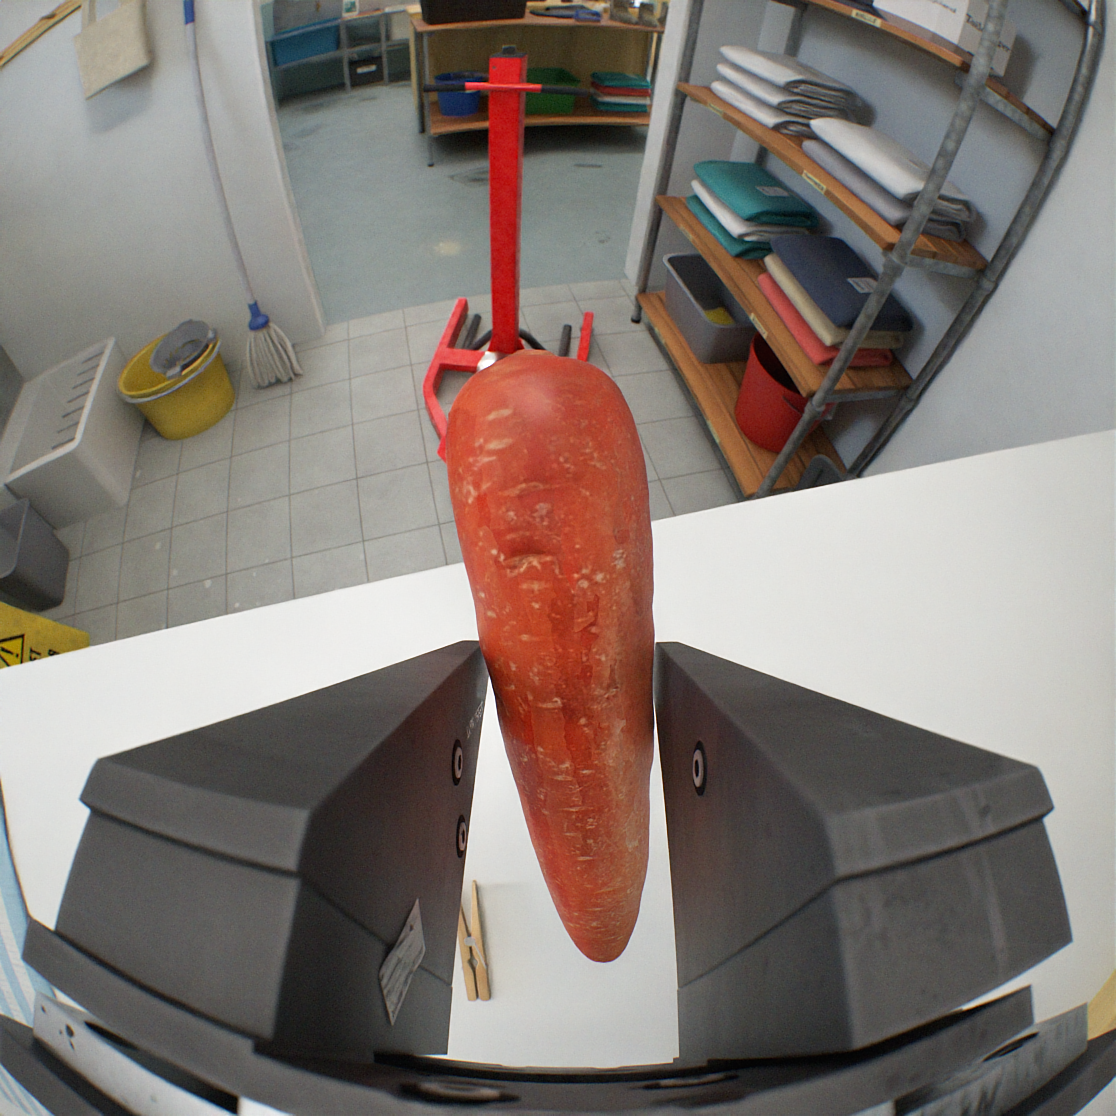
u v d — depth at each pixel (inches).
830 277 37.22
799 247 39.09
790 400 47.21
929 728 12.29
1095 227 16.90
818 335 38.84
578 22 68.79
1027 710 12.50
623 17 70.48
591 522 3.72
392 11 102.39
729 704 2.70
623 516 3.85
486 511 3.78
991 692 12.77
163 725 11.19
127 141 30.84
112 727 10.93
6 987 5.33
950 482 16.18
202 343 55.19
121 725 11.00
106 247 40.76
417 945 2.25
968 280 31.57
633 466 3.92
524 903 10.27
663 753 4.23
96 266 42.03
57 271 38.90
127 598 49.18
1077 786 11.21
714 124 51.24
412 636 12.81
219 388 57.36
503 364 3.83
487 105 94.66
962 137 16.92
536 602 3.80
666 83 46.29
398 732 2.33
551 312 70.90
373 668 12.40
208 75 29.33
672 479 59.50
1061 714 12.41
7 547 42.29
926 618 13.76
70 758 10.29
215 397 57.42
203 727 2.00
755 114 34.14
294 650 12.43
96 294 45.26
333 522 54.84
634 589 3.96
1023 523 15.75
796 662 13.03
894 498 15.58
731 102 36.09
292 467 57.64
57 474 44.49
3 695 10.58
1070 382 25.01
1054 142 15.33
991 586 14.40
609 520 3.78
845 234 43.73
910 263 27.97
